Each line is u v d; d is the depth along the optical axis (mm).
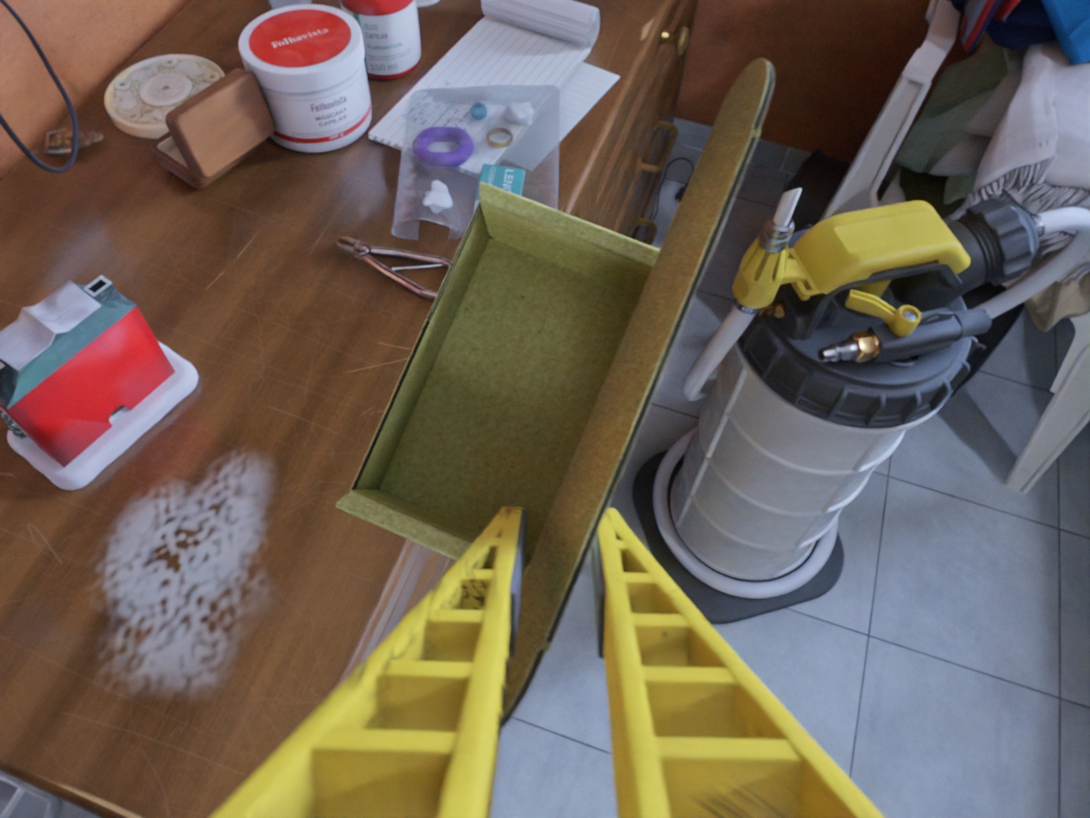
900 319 811
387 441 249
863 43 1652
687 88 1877
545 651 138
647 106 1003
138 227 590
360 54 603
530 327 267
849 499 1125
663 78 1072
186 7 750
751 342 925
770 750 82
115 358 456
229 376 520
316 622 434
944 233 826
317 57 585
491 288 269
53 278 560
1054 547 1434
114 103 654
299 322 546
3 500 466
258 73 582
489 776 90
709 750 82
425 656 112
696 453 1217
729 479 1128
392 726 98
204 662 420
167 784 387
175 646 424
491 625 110
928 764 1224
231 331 540
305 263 576
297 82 580
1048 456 1411
